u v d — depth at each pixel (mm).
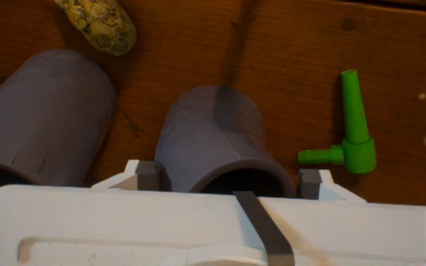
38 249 202
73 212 219
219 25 321
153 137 356
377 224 221
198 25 322
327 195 266
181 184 266
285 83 334
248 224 217
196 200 231
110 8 308
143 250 203
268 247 178
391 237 213
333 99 337
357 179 360
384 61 324
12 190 233
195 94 328
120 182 261
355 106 325
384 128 343
